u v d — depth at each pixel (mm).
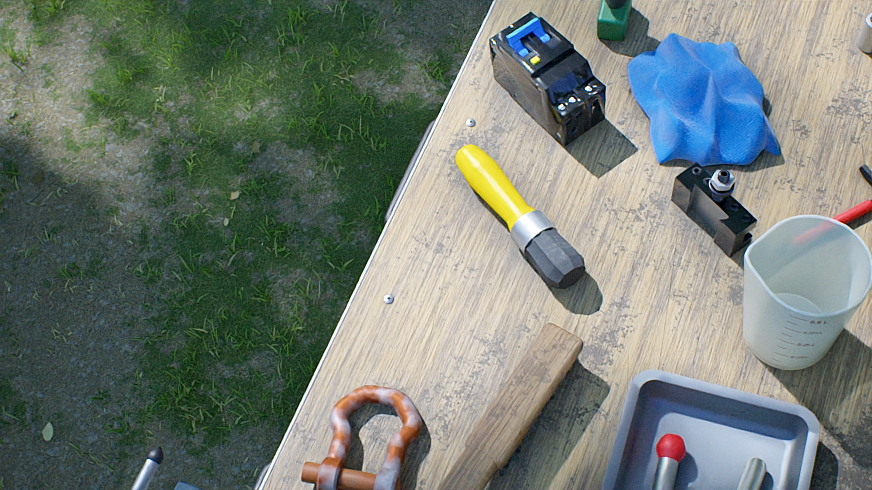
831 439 957
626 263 1051
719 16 1174
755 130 1072
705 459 956
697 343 1008
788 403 944
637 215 1073
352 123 2107
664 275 1042
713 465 953
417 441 989
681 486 947
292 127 2129
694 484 947
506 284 1052
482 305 1044
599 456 968
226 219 2047
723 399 955
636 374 1000
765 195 1071
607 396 993
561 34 1095
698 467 953
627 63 1156
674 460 938
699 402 968
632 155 1105
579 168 1103
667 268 1045
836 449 952
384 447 989
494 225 1082
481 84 1160
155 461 944
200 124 2145
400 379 1017
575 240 1067
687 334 1013
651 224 1068
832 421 964
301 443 997
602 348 1014
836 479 940
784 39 1153
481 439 942
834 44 1145
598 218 1076
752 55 1147
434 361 1023
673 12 1181
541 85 1073
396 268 1070
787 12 1169
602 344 1016
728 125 1084
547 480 963
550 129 1114
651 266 1047
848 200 1061
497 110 1143
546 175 1103
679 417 975
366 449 990
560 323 1029
